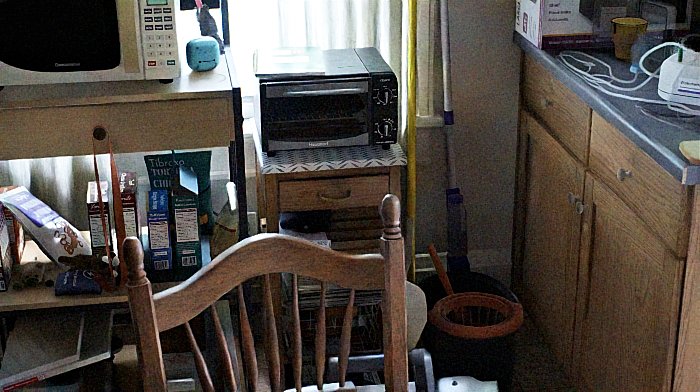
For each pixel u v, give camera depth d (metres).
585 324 2.852
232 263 1.758
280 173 2.722
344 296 2.886
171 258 2.813
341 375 1.861
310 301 2.879
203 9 2.753
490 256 3.434
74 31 2.497
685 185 2.224
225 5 2.879
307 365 3.089
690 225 2.249
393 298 1.834
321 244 2.875
